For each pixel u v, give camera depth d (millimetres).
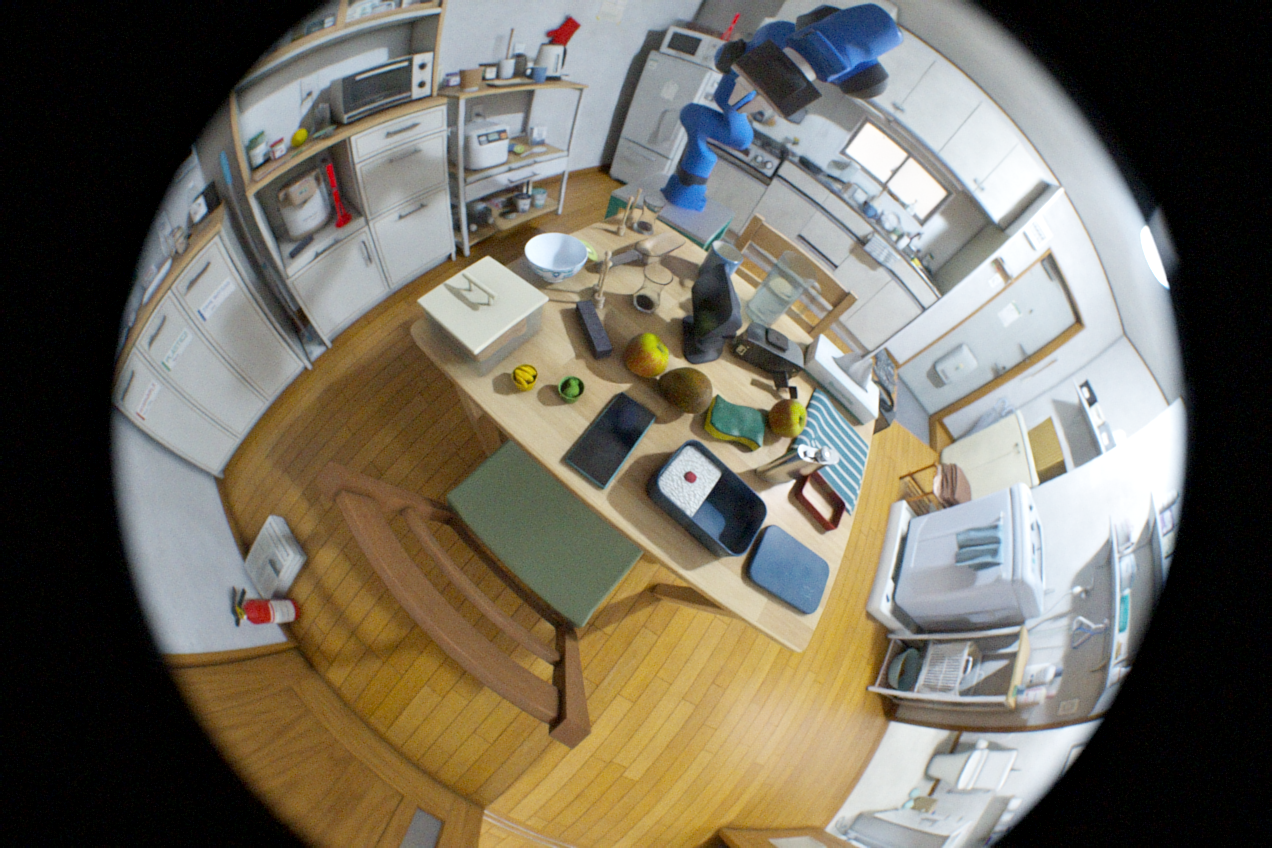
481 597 408
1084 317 692
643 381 537
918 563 1260
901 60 528
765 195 1721
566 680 320
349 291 880
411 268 1119
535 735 712
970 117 521
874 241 1469
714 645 1030
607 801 637
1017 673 412
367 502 292
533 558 590
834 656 1136
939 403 2366
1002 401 1739
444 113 636
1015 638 648
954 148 768
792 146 1620
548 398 471
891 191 1500
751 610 434
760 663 1042
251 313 460
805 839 515
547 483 660
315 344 917
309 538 687
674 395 488
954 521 1185
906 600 1184
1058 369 1119
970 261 1191
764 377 639
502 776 590
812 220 1665
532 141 1234
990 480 1449
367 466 881
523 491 637
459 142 802
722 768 797
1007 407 1721
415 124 570
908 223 1535
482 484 613
